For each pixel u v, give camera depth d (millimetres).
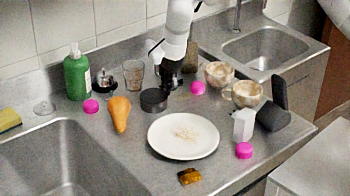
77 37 1498
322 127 2457
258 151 1309
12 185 1405
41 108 1433
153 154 1290
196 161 1271
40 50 1433
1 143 1319
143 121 1405
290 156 1364
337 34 2096
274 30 1949
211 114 1439
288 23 2235
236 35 1886
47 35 1424
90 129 1370
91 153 1388
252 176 1268
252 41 1935
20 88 1428
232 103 1487
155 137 1326
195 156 1257
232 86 1453
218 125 1397
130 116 1423
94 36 1540
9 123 1347
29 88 1449
